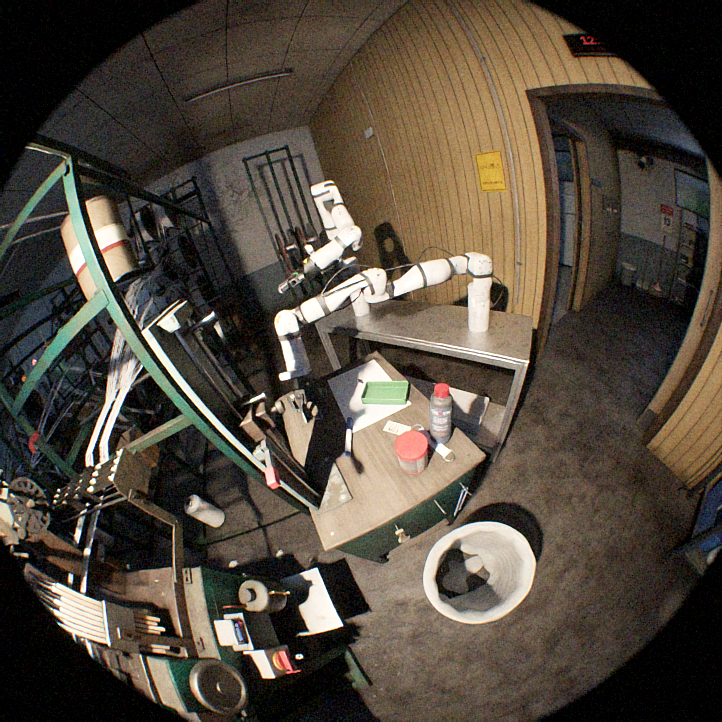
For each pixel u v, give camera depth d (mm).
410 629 579
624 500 616
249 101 1430
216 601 300
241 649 201
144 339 456
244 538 1105
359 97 1503
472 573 739
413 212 2130
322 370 2377
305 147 3022
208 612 249
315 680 353
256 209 3332
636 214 1537
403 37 543
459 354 884
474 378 1769
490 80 546
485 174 1172
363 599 754
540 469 1037
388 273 3354
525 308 1520
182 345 234
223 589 356
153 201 648
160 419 2226
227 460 1670
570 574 507
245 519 1220
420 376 1955
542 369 1615
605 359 1425
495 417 1273
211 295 2414
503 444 1256
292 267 4176
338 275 4652
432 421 541
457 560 819
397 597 736
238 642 201
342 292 692
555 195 854
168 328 211
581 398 1269
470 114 888
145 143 1094
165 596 235
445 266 736
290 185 3342
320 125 2492
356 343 2635
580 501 778
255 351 3047
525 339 795
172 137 1350
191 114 1129
